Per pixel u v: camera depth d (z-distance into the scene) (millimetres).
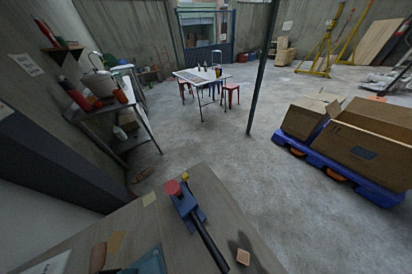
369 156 946
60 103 913
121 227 376
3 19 767
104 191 713
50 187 540
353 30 3816
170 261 309
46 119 732
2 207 410
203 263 302
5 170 429
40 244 457
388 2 3339
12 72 663
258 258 300
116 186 849
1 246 372
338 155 1121
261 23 6077
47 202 540
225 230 349
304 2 4709
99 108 1046
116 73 1452
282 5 5318
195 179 483
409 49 3357
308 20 4818
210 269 293
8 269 365
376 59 3788
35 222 472
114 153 1274
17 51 757
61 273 305
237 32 5635
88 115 953
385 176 916
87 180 623
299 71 3880
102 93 1162
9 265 370
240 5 5052
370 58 3875
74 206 650
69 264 321
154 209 409
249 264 294
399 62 3438
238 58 6165
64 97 990
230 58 6116
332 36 4455
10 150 409
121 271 195
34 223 468
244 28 5719
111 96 1228
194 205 358
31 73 779
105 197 741
